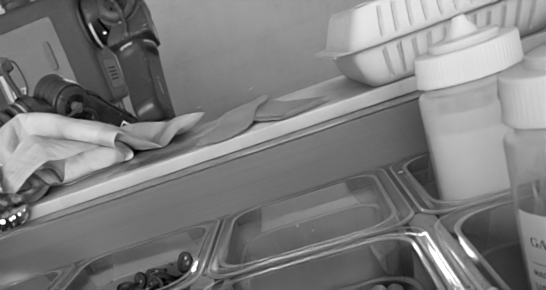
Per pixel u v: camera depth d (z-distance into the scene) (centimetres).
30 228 62.2
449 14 53.5
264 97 71.5
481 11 53.4
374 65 56.0
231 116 69.5
